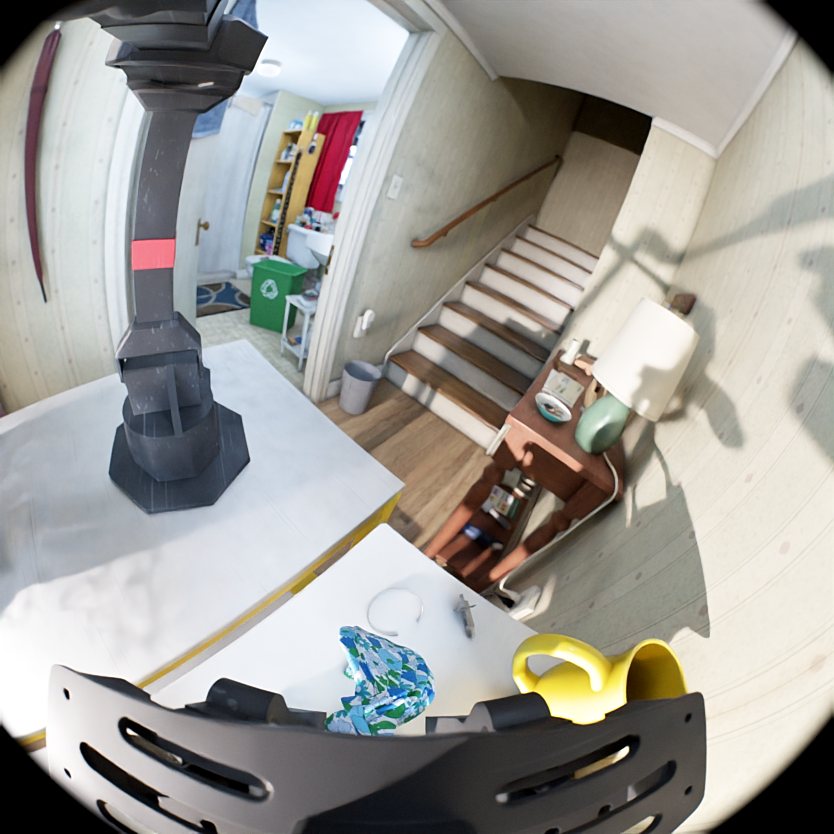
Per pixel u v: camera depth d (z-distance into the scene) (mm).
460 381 2074
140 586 169
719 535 203
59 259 326
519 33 575
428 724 81
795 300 170
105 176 322
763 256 269
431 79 837
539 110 1544
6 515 94
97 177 304
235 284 2716
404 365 1992
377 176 1046
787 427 156
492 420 1791
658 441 524
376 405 1853
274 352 1945
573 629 358
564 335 1384
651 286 1054
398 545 305
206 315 2024
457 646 222
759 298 278
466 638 231
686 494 322
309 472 380
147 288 191
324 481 377
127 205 426
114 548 180
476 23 588
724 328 400
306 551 289
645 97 596
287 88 1700
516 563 761
